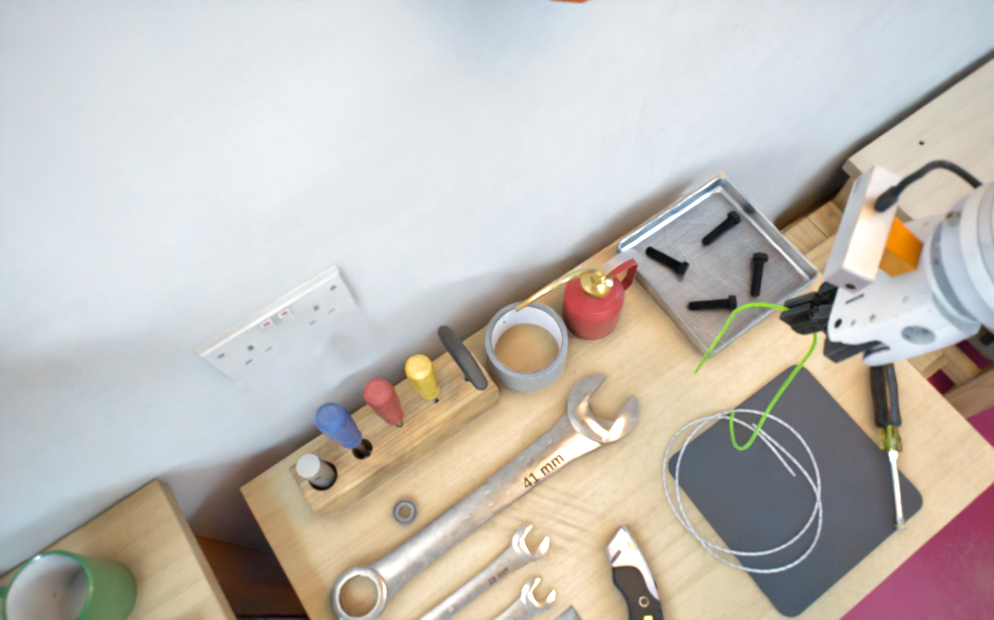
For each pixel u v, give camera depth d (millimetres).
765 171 1337
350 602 844
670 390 944
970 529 1634
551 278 1086
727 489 890
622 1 644
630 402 926
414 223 723
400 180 650
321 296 705
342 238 666
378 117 566
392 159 619
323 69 494
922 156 1529
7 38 355
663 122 896
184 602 753
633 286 1005
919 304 487
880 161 1525
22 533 728
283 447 965
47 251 471
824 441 913
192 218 528
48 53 372
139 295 558
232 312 651
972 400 1649
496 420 930
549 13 595
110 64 397
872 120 1527
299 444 991
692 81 856
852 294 553
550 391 945
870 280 478
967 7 1307
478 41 568
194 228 538
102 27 379
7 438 596
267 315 675
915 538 868
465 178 715
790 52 969
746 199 1026
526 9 573
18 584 683
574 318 925
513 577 854
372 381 734
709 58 836
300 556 865
